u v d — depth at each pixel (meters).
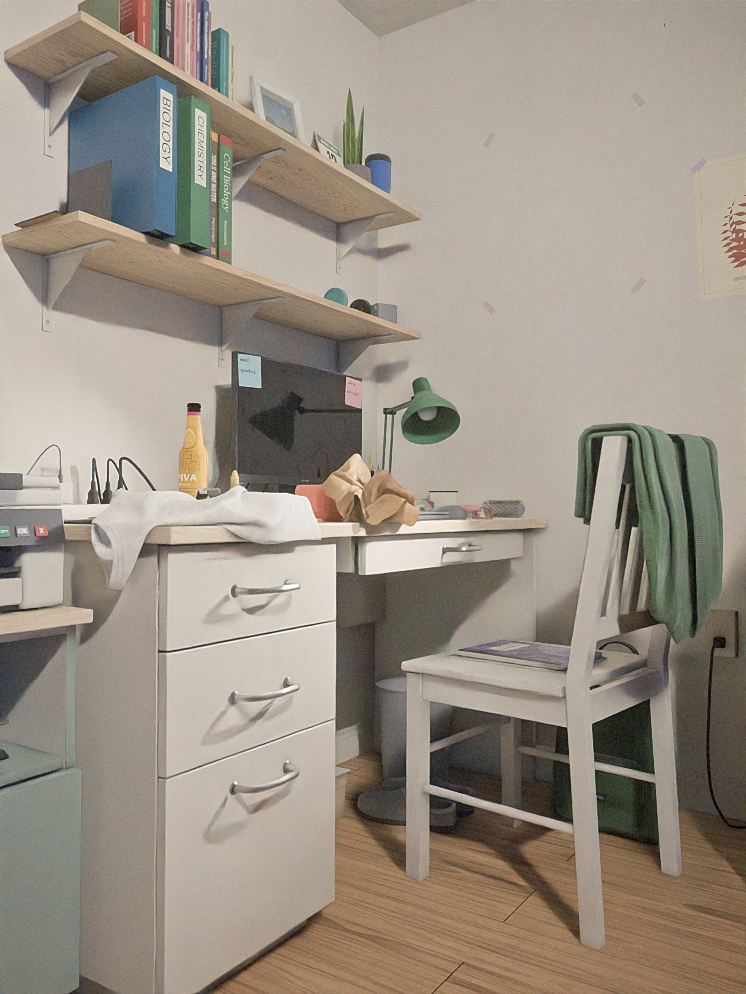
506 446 2.413
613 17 2.257
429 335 2.566
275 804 1.358
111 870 1.220
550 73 2.357
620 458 1.421
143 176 1.561
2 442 1.577
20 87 1.614
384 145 2.674
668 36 2.173
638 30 2.218
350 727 2.526
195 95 1.716
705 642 2.065
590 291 2.279
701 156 2.121
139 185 1.567
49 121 1.661
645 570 2.182
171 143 1.575
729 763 2.057
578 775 1.455
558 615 2.315
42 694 1.241
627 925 1.509
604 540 1.431
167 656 1.165
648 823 1.875
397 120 2.647
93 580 1.256
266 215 2.224
